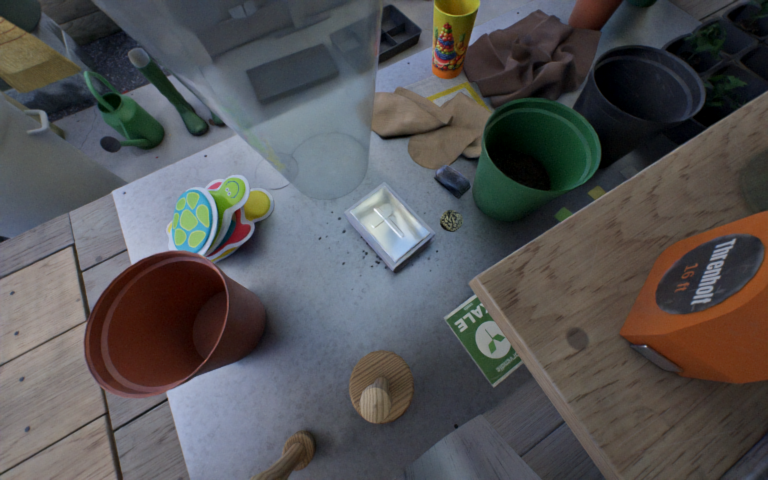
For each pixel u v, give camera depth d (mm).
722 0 677
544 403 311
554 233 188
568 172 416
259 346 420
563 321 169
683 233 187
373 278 453
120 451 378
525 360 174
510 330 171
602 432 148
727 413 150
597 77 466
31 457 384
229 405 394
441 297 440
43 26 1603
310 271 460
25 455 378
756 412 150
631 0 669
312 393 397
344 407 390
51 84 1670
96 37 2004
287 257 469
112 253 479
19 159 959
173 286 379
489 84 564
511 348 409
